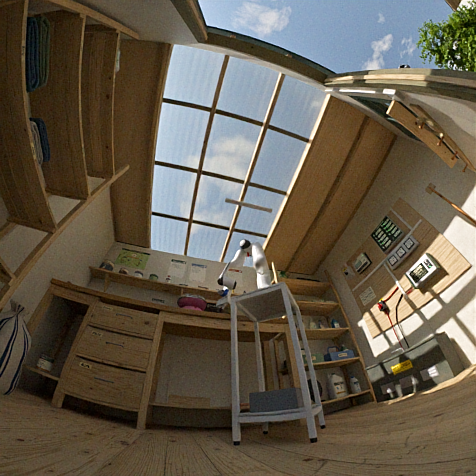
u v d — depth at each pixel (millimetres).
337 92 1331
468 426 130
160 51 1311
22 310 658
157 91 1475
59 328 1291
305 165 1987
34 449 142
